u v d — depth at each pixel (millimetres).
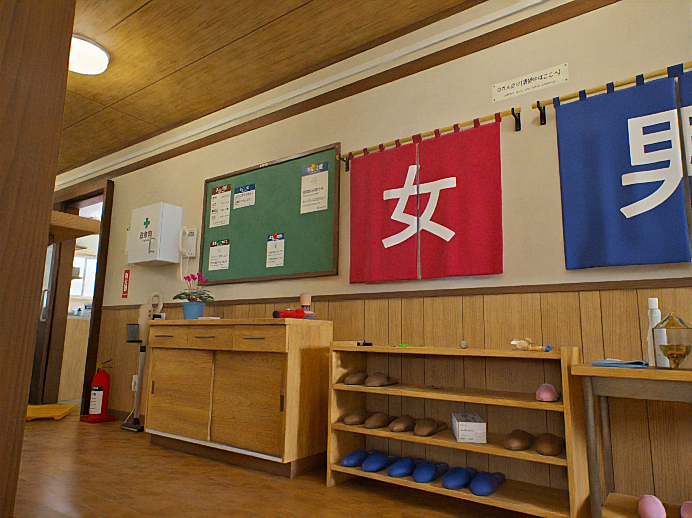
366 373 2269
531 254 2059
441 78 2452
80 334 5000
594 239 1868
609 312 1854
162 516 1782
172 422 2783
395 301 2424
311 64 2988
